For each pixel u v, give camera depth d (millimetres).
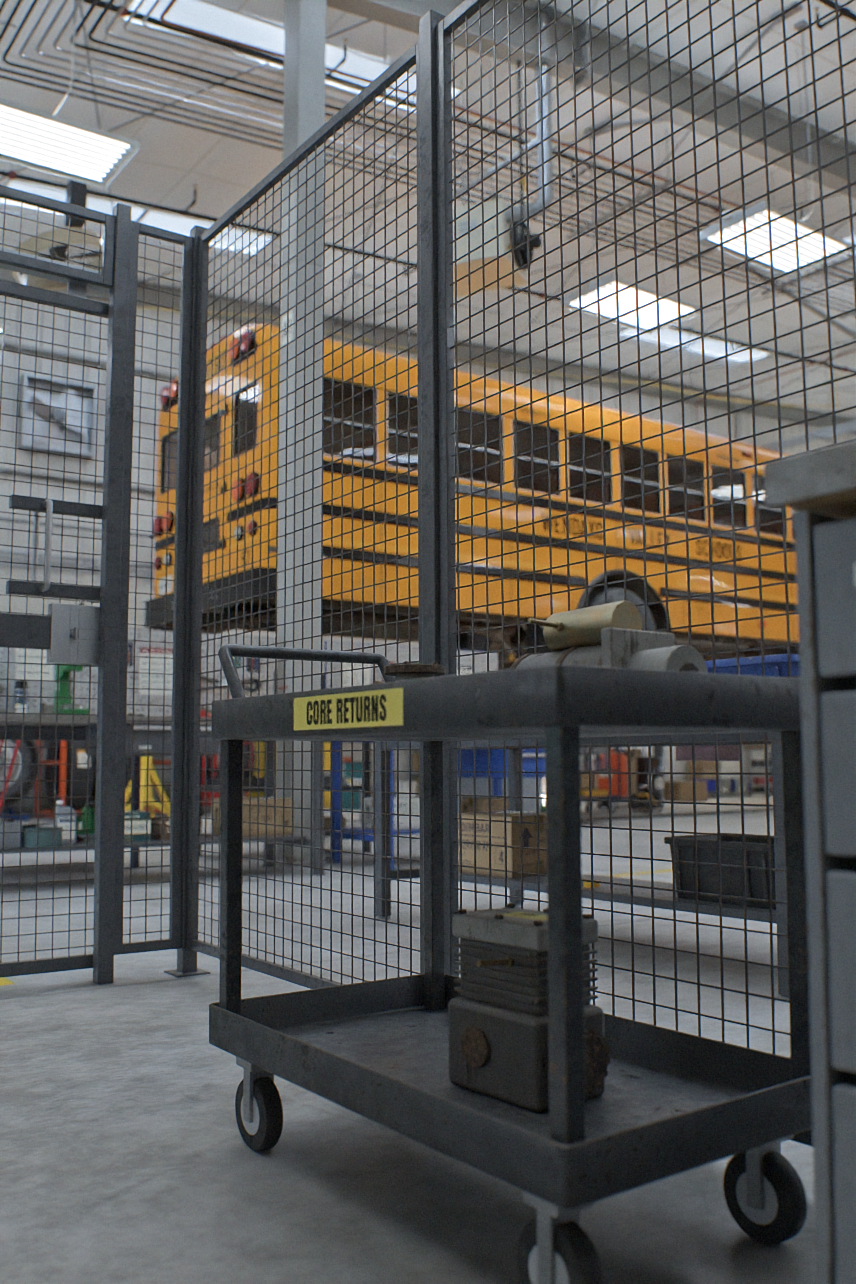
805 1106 1455
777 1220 1475
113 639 3421
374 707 1564
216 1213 1619
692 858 3634
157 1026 2784
